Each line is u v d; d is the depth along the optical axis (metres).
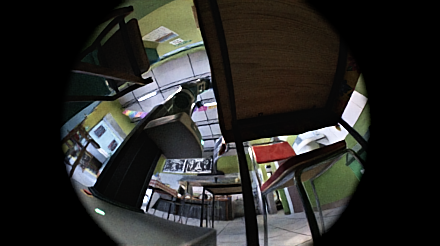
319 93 0.342
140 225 0.114
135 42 0.270
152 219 0.215
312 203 0.696
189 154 0.548
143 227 0.110
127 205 0.214
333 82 0.279
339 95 0.283
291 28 0.189
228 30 0.236
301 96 0.373
